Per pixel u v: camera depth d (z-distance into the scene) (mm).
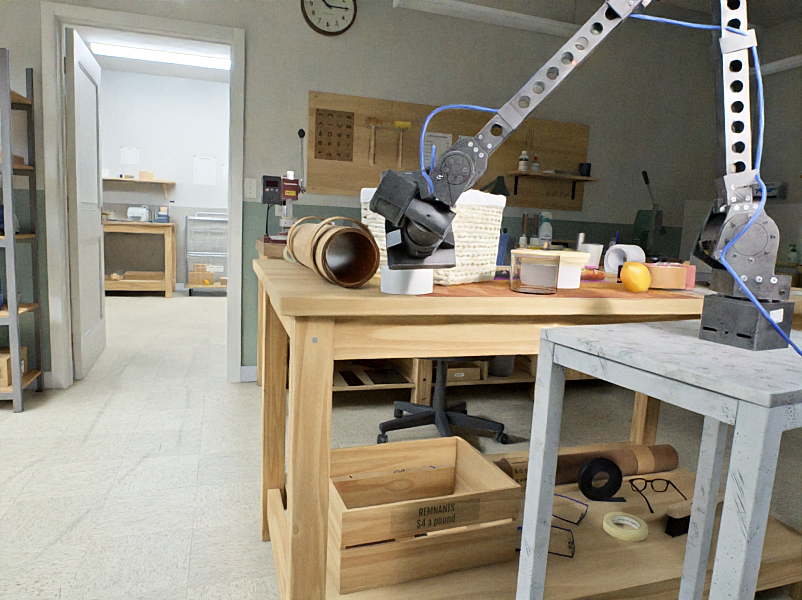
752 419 551
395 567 1268
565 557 1411
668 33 4028
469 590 1264
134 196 6985
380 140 3470
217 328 5029
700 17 4094
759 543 567
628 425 3007
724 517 579
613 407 3310
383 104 3442
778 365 657
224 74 6687
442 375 2652
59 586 1485
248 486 2112
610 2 739
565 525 1567
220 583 1541
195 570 1591
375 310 967
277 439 1718
